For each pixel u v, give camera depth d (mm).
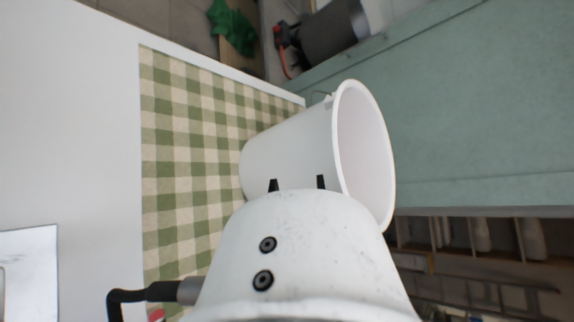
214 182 417
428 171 594
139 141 333
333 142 272
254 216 82
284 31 1011
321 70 838
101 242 283
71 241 262
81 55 294
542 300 2160
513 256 2145
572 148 430
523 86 478
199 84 423
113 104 314
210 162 417
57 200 258
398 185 638
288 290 55
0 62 240
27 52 256
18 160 240
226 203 432
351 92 392
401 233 2733
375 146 487
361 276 59
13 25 251
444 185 563
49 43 272
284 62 1058
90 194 281
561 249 2075
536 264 1920
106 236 288
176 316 335
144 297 85
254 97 534
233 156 462
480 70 528
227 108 467
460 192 540
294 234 70
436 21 587
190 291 80
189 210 374
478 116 528
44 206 250
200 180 397
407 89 637
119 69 326
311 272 58
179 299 80
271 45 1039
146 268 314
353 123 483
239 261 67
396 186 641
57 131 266
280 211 79
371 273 61
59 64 276
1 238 214
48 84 266
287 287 55
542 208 777
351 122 482
